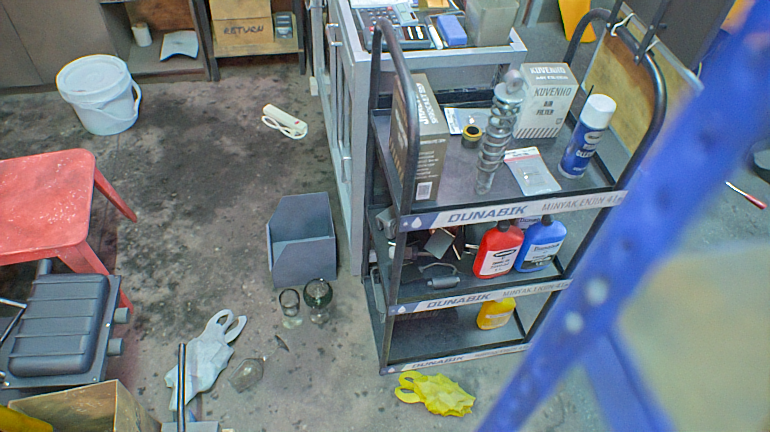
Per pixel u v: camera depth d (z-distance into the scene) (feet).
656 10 3.437
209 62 9.219
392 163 4.164
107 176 7.574
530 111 4.227
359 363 5.979
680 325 0.939
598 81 4.215
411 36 4.316
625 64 3.854
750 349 0.915
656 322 0.940
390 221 5.130
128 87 7.854
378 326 6.169
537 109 4.218
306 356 5.995
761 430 0.821
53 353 4.282
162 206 7.277
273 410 5.578
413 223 3.745
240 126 8.429
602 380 0.997
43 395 4.264
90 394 4.461
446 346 6.055
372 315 6.257
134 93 8.812
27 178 5.656
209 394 5.644
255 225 7.162
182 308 6.287
